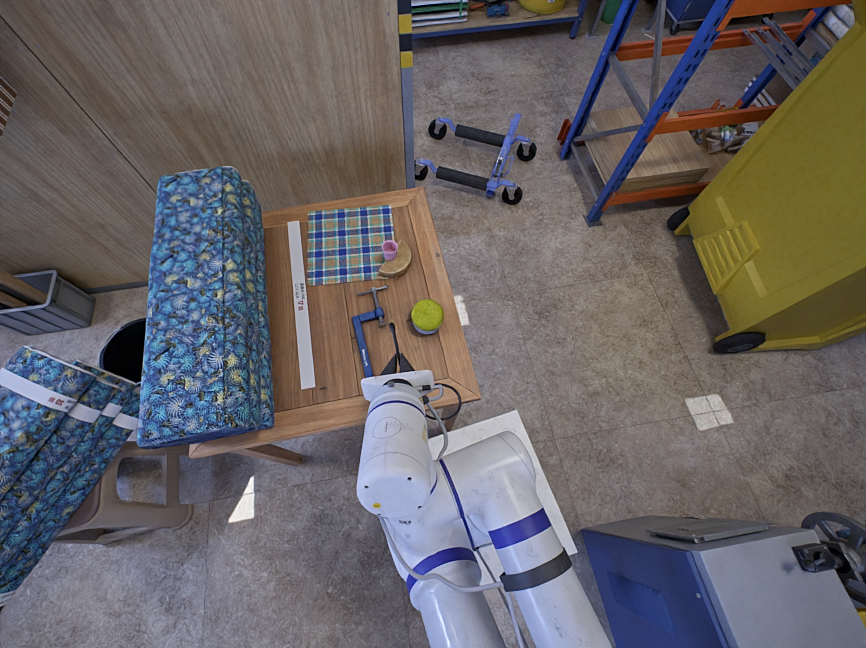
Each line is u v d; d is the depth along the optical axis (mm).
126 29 1044
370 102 1342
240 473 1698
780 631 833
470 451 612
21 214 1529
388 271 1167
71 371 1093
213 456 1727
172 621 1484
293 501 1652
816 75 1369
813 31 1930
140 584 1533
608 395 1837
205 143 1380
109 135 1298
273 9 1055
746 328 1703
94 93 1174
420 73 2800
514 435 621
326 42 1150
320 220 1279
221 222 1010
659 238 2205
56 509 1155
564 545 1038
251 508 1641
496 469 584
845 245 1317
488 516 578
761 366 1894
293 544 1587
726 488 1671
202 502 1651
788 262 1518
